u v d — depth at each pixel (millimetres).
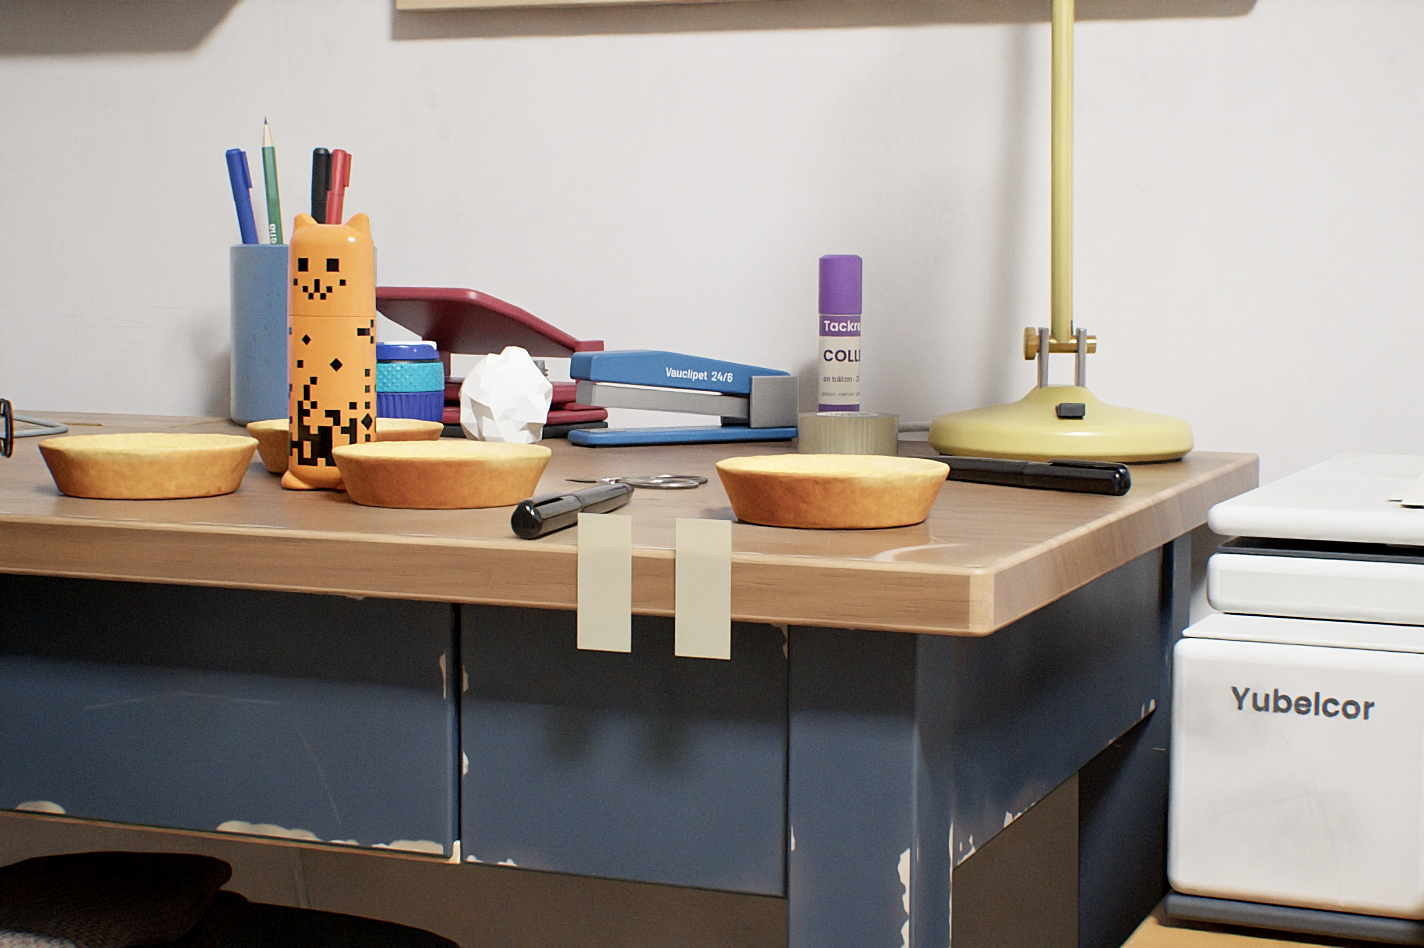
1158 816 1209
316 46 1440
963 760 885
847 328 1257
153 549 889
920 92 1308
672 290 1369
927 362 1318
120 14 1488
